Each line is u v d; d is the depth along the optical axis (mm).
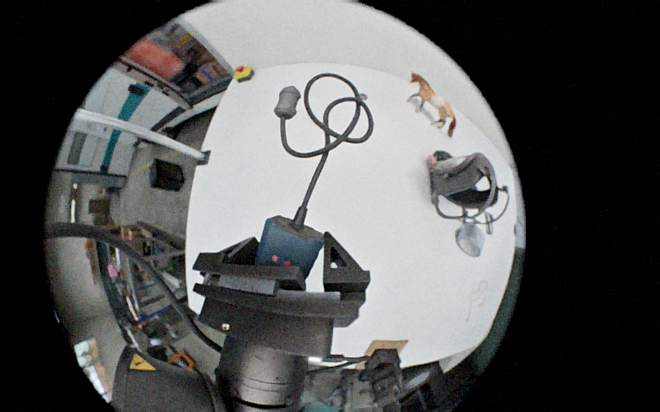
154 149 1901
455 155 182
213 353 1683
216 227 441
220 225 436
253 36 152
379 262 311
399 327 292
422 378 585
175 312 1456
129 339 1799
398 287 296
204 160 432
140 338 741
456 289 214
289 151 113
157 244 1519
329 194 338
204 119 1409
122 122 103
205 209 452
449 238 231
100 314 1492
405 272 289
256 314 64
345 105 294
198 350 1831
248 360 51
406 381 637
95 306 1362
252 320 63
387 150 279
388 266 304
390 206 294
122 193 2949
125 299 2978
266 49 232
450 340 193
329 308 53
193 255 487
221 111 418
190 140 1492
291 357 56
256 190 392
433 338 236
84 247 1268
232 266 85
